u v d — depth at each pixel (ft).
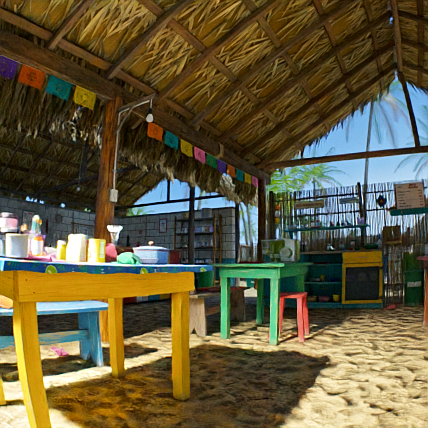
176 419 4.042
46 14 6.367
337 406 4.210
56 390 4.453
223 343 8.975
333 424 3.625
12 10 5.694
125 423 3.730
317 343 8.455
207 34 9.829
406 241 14.367
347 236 16.133
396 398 3.992
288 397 4.839
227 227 26.241
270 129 16.857
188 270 4.777
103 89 8.772
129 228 32.204
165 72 10.477
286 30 10.951
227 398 4.947
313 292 16.588
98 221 8.526
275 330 8.695
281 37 11.215
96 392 4.750
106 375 5.687
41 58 6.718
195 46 9.779
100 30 7.870
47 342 5.494
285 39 11.388
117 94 9.301
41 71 6.824
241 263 10.035
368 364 6.024
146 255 5.197
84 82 8.106
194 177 18.208
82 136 11.531
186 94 12.112
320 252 15.252
